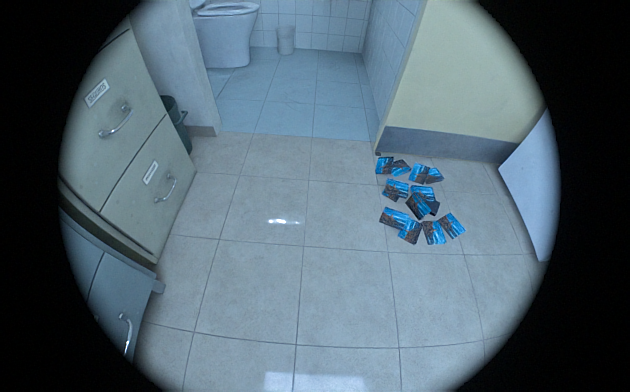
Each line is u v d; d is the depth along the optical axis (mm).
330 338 661
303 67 1750
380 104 1349
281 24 1832
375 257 829
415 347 646
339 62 1843
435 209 946
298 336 661
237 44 1559
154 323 648
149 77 627
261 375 588
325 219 919
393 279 781
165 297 701
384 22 1305
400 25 1032
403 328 681
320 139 1221
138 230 645
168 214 807
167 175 784
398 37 1063
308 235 872
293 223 901
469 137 1028
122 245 616
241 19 1387
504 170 1046
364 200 986
